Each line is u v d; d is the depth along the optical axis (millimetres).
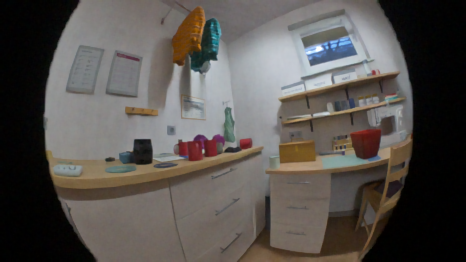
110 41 639
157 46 1008
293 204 712
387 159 321
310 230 597
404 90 369
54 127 257
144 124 866
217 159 635
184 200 464
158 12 1009
